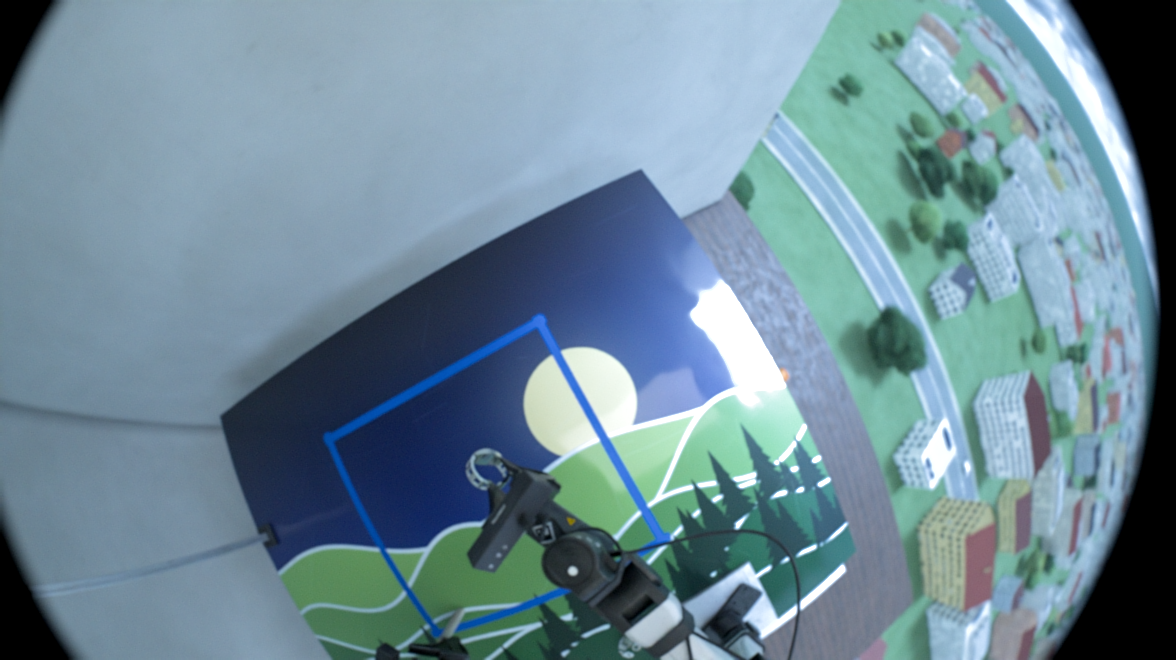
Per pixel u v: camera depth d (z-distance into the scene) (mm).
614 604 309
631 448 659
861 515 1251
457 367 707
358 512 631
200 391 709
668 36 550
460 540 619
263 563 802
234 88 257
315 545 606
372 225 663
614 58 564
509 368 704
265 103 308
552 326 723
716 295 729
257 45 234
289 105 336
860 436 1362
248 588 663
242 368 776
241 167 358
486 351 713
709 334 709
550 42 475
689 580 582
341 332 732
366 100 410
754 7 518
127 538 330
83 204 161
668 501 629
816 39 677
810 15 570
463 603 580
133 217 256
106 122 133
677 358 699
